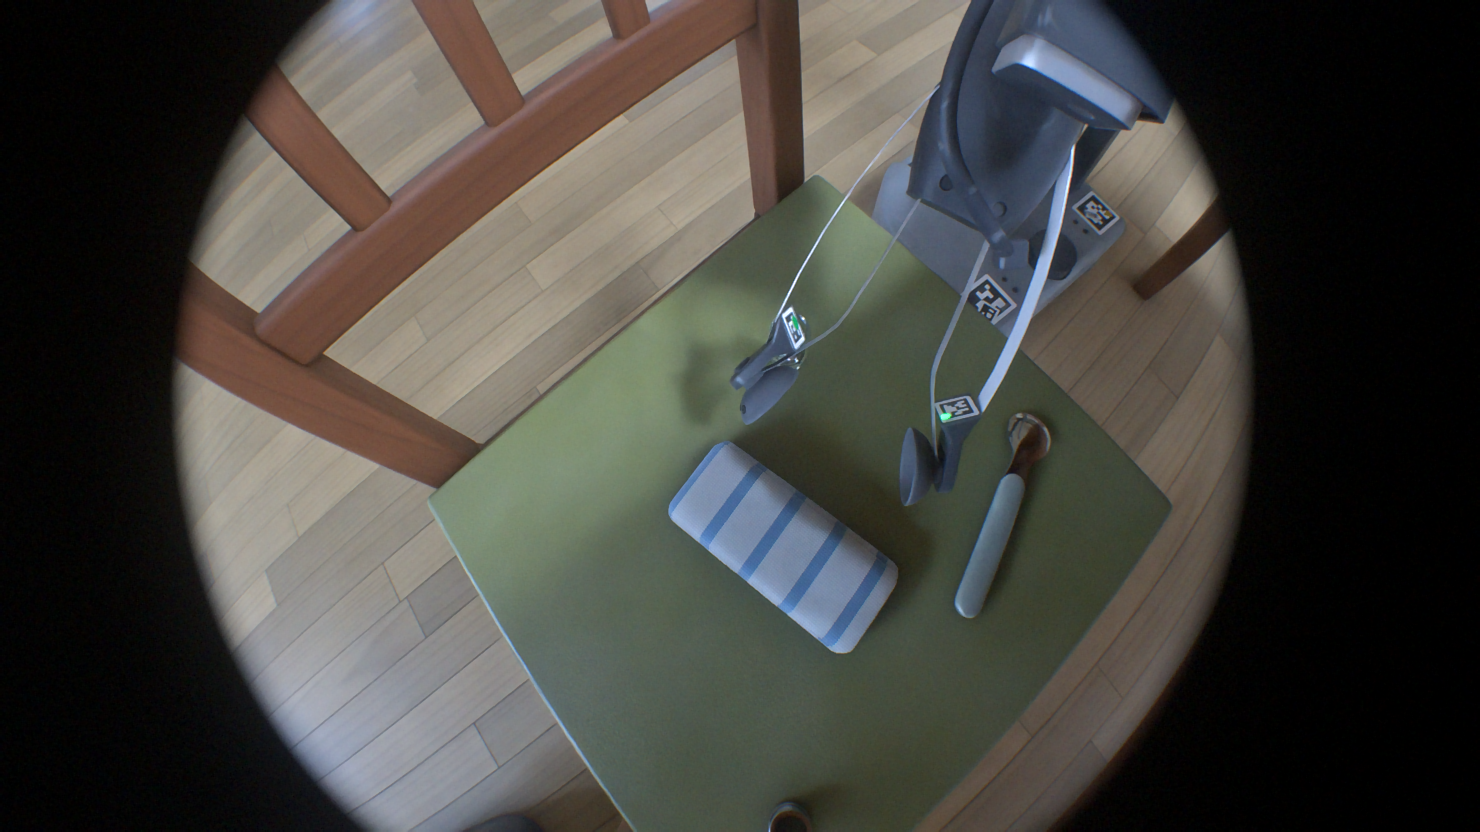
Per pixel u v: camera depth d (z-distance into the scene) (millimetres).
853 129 942
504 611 300
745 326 348
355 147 1092
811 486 308
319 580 751
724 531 282
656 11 235
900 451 309
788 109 328
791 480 310
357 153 1083
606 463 325
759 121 336
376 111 1129
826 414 322
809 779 255
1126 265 794
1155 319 757
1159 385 720
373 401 268
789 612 272
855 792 250
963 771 247
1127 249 804
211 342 175
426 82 1140
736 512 284
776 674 275
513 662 686
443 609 719
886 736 258
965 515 292
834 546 276
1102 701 587
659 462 322
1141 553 272
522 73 1101
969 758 249
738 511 284
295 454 832
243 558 775
